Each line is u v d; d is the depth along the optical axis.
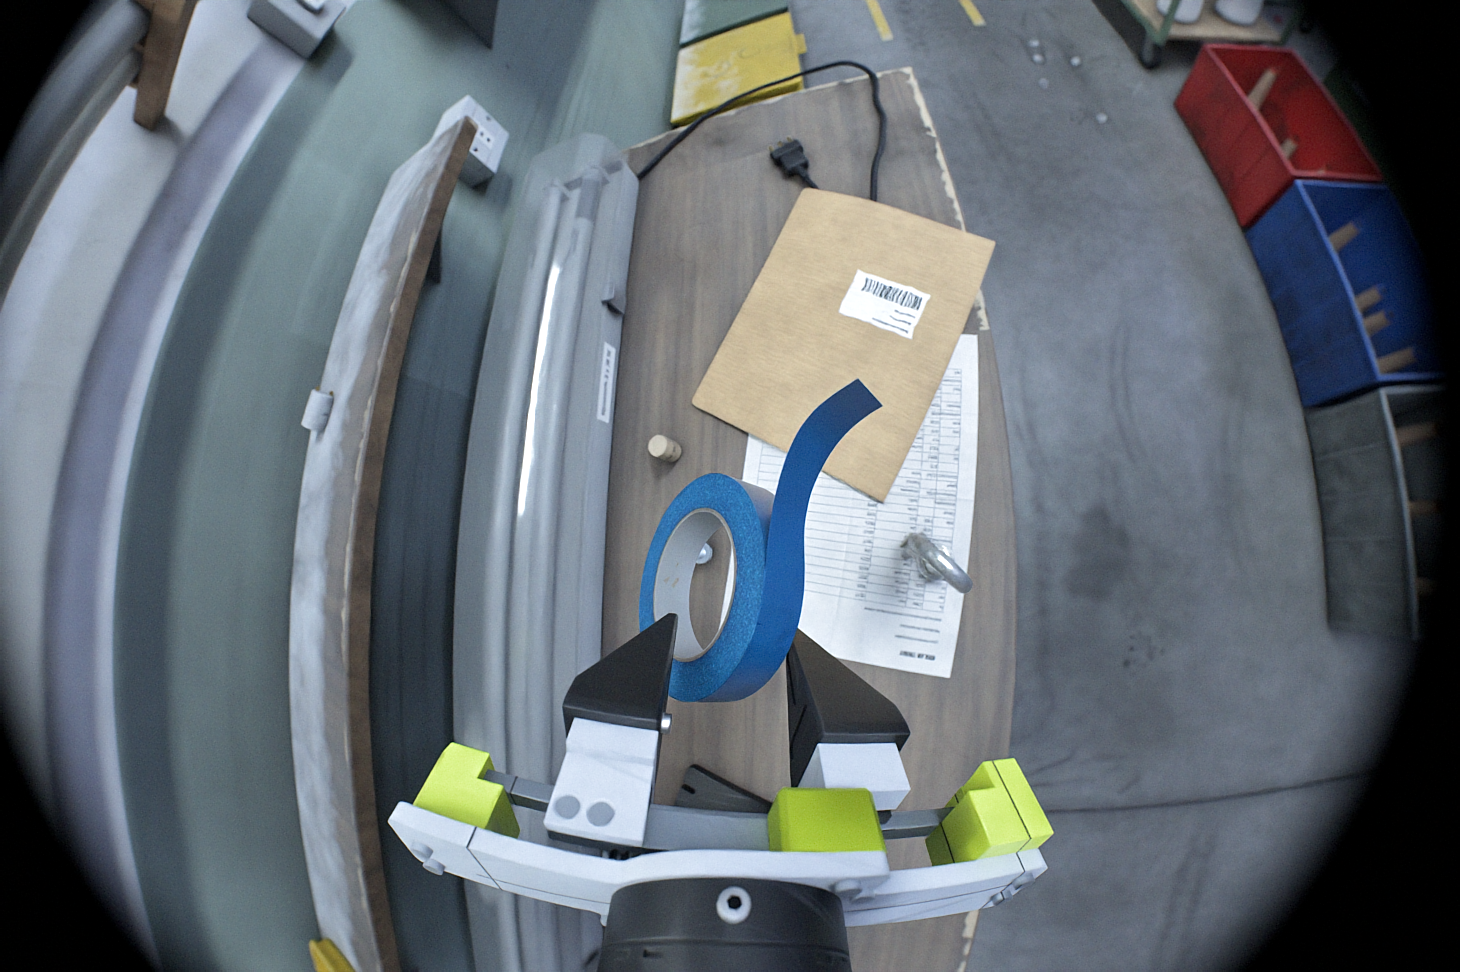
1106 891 0.623
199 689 0.208
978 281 0.340
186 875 0.147
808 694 0.112
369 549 0.263
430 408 0.462
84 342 0.150
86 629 0.140
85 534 0.150
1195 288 0.835
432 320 0.464
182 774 0.175
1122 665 0.787
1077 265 1.017
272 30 0.228
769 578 0.128
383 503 0.400
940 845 0.082
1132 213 0.947
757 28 0.971
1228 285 0.782
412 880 0.331
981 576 0.301
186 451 0.225
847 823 0.071
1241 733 0.576
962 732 0.279
